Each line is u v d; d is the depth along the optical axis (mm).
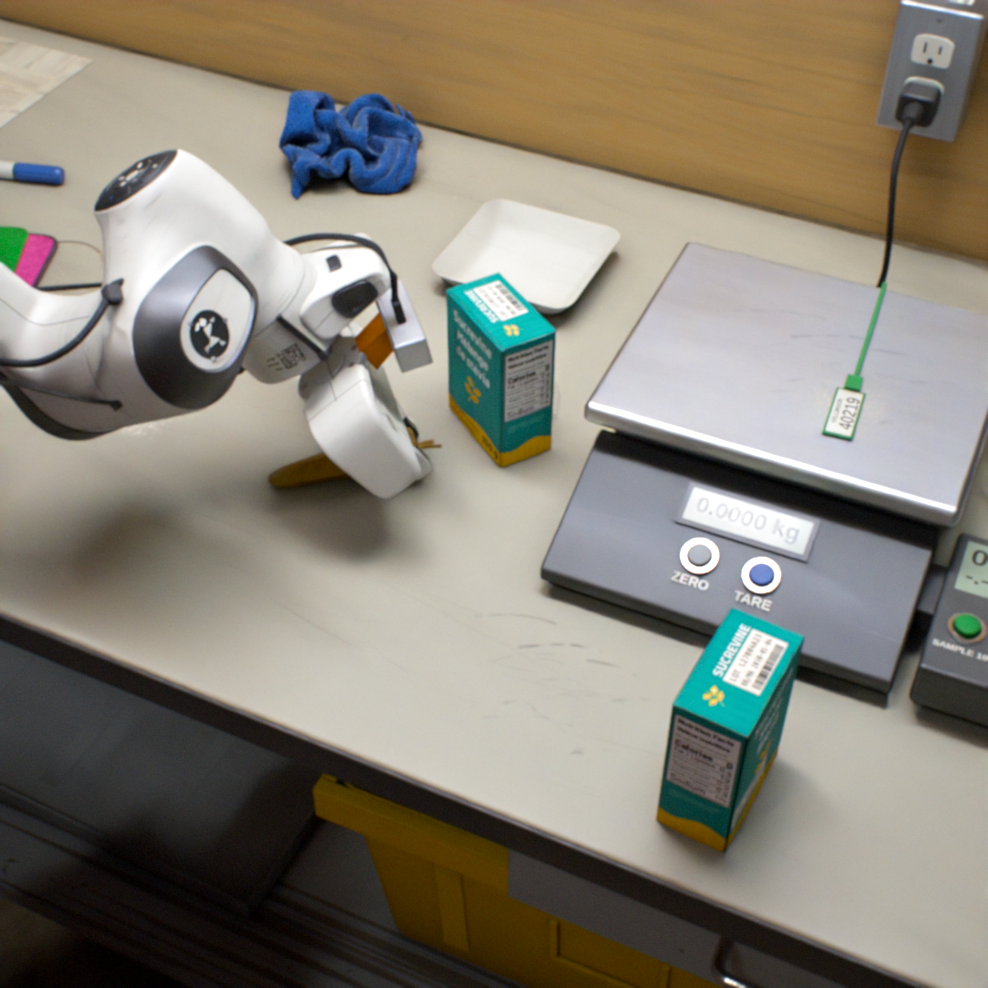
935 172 1362
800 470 1047
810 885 915
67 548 1122
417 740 994
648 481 1096
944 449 1059
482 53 1493
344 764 995
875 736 998
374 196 1477
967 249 1397
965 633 992
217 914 1643
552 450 1205
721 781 887
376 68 1562
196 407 976
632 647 1054
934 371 1123
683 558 1059
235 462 1193
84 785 1747
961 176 1353
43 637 1067
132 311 946
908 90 1248
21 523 1141
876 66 1322
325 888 1668
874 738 997
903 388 1109
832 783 970
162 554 1118
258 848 1686
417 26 1507
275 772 1761
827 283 1205
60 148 1541
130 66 1669
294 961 1603
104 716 1820
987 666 979
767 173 1439
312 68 1599
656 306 1181
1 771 1761
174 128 1571
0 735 1799
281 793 1740
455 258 1377
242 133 1564
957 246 1400
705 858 929
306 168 1456
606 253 1381
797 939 893
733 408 1091
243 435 1216
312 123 1492
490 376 1139
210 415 1234
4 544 1125
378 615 1075
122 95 1621
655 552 1069
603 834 941
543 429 1184
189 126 1574
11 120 1582
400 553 1120
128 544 1125
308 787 1746
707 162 1460
